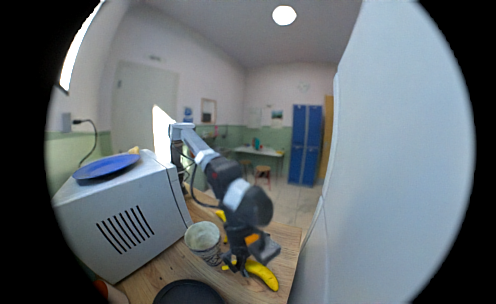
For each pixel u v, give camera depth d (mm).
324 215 213
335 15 592
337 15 579
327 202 214
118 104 519
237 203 166
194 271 151
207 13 702
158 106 996
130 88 599
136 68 576
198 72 1437
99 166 113
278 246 136
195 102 1543
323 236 165
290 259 216
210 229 225
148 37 510
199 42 1208
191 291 90
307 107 1914
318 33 1037
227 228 180
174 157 388
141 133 845
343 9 449
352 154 133
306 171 2140
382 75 51
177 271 132
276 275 170
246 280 155
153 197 181
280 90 2473
